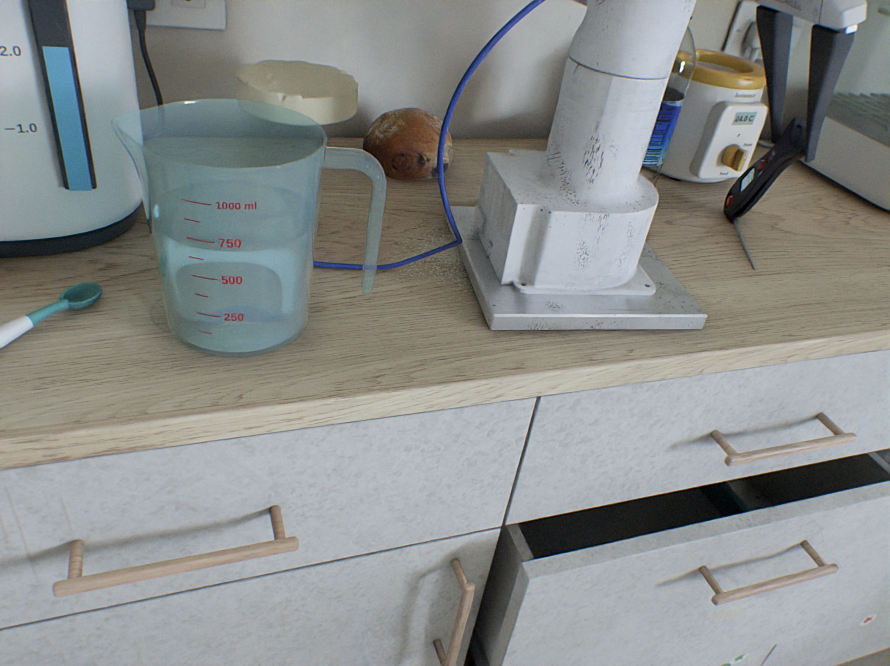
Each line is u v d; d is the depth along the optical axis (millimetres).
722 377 613
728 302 654
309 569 579
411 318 563
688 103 827
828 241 798
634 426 613
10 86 480
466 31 843
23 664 531
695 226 782
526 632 652
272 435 479
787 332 624
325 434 495
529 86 912
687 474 689
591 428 594
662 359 566
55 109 494
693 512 1015
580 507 660
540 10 858
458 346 541
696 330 607
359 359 512
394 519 578
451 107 466
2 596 484
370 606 641
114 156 555
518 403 544
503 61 880
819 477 919
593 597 655
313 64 731
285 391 474
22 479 432
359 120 863
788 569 768
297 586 587
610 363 550
